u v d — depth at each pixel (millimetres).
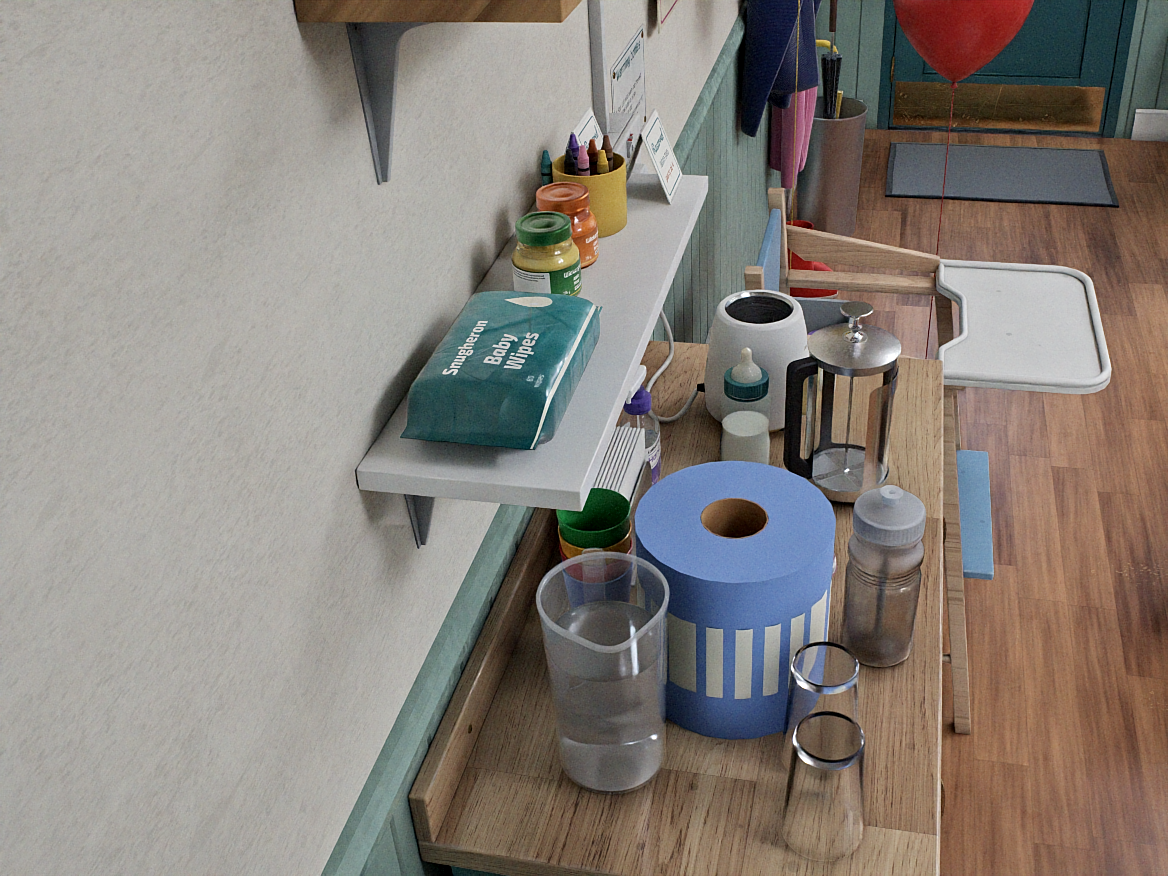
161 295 642
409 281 978
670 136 2043
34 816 572
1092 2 4549
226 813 755
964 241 4101
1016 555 2757
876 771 1136
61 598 581
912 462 1537
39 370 552
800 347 1558
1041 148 4733
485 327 960
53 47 541
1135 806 2167
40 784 575
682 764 1157
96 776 619
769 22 2698
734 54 2599
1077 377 1960
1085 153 4669
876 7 4744
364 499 927
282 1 739
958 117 4905
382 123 878
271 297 759
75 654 595
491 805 1130
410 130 953
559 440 919
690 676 1151
